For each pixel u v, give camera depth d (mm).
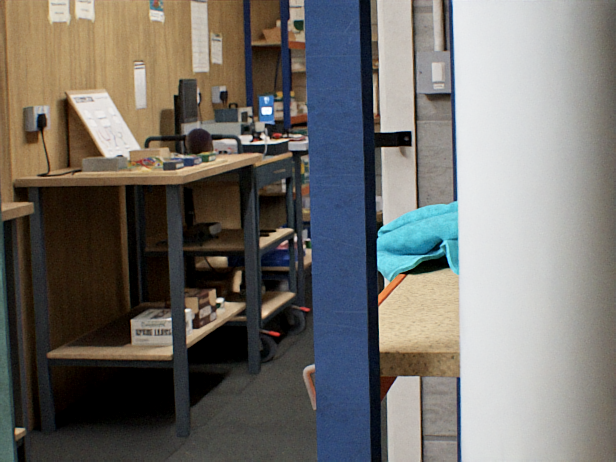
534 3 700
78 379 5595
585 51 703
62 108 5451
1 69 4937
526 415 724
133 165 5014
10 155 4966
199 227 6701
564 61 702
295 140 7109
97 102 5658
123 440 4971
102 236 5892
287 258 7119
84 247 5682
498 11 709
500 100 713
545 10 700
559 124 705
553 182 709
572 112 705
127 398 5632
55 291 5369
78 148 5477
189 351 6576
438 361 1018
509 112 711
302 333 6957
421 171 3029
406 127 3011
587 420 723
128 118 6229
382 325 1130
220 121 7362
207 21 7501
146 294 6301
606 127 712
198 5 7328
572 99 704
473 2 719
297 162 6967
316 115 961
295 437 4960
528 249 715
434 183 3027
